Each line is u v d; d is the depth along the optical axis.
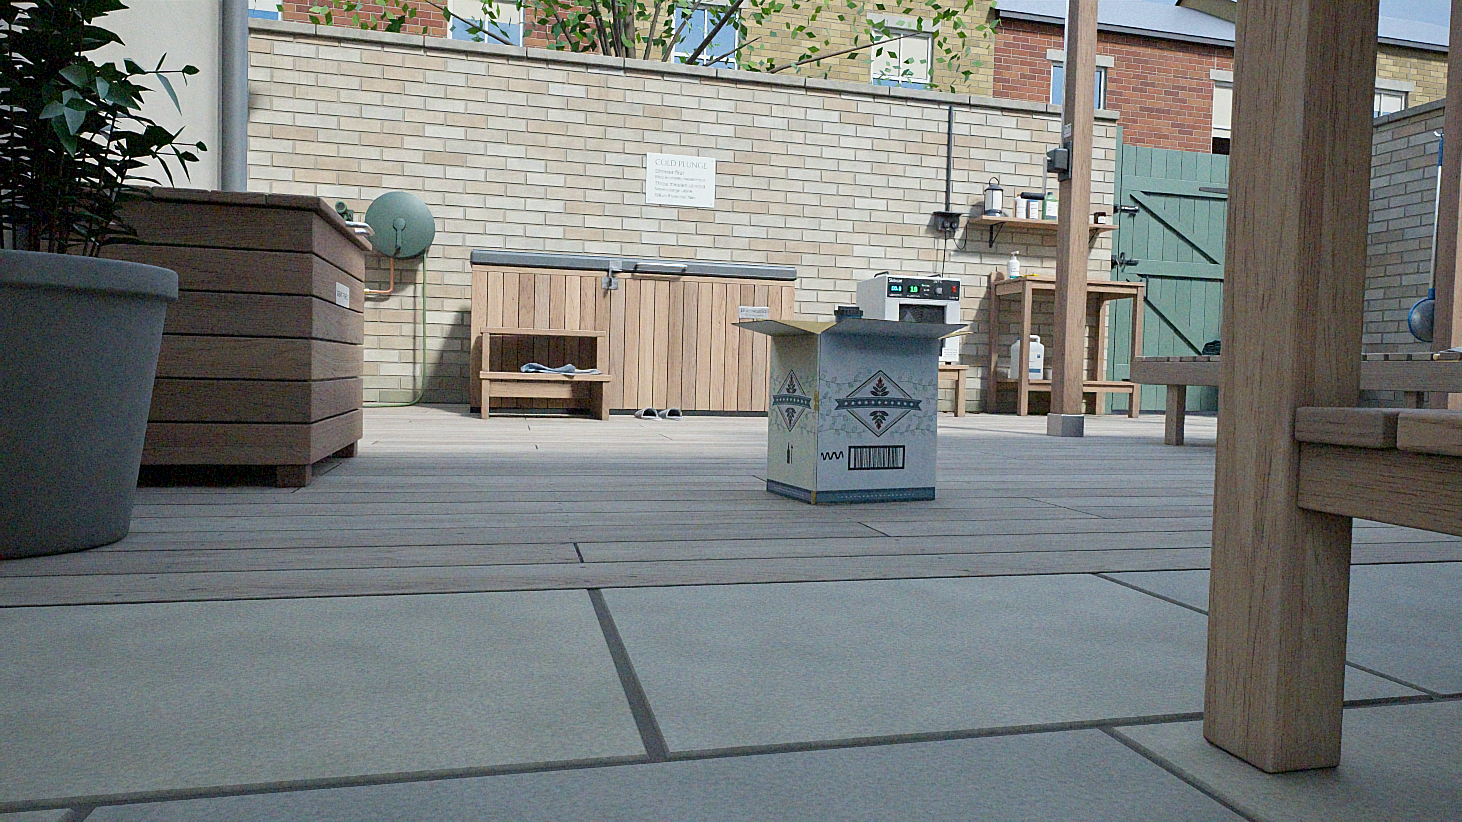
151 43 2.106
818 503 1.602
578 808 0.478
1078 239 3.683
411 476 1.854
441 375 5.198
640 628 0.813
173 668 0.676
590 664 0.711
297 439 1.636
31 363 0.993
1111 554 1.219
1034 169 6.039
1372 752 0.580
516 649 0.743
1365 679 0.724
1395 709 0.659
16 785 0.487
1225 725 0.573
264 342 1.616
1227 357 0.576
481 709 0.613
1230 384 0.573
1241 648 0.561
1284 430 0.534
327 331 1.773
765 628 0.824
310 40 4.963
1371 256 6.168
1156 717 0.634
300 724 0.579
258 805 0.473
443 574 1.001
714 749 0.559
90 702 0.606
